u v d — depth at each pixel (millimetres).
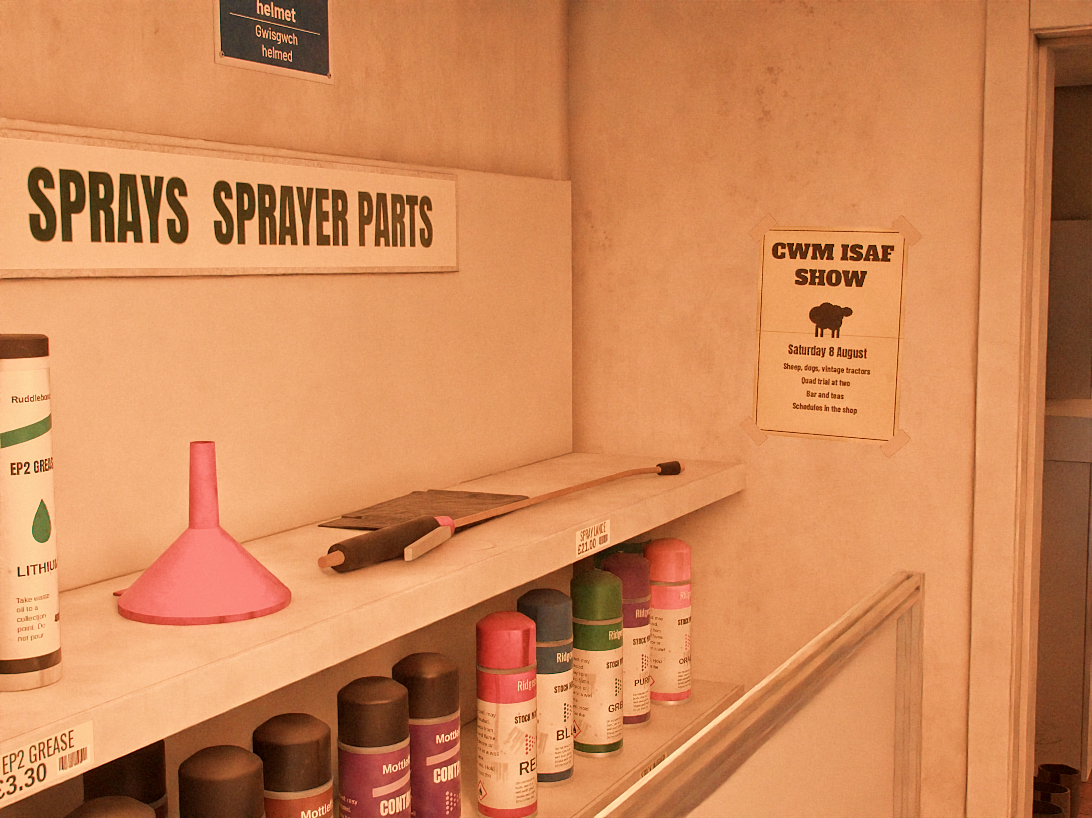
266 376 1461
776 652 2049
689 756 1183
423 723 1344
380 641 1180
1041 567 4686
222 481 1406
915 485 1934
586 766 1700
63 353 1214
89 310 1239
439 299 1757
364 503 1630
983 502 1884
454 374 1797
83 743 885
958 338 1890
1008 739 1900
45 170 1179
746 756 1253
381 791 1269
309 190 1500
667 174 2055
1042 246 1890
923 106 1882
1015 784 1943
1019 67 1812
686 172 2042
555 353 2048
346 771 1274
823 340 1973
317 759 1167
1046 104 1869
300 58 1533
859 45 1913
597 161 2104
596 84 2093
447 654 1811
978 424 1878
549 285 2022
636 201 2081
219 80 1419
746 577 2059
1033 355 1895
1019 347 1846
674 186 2052
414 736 1346
